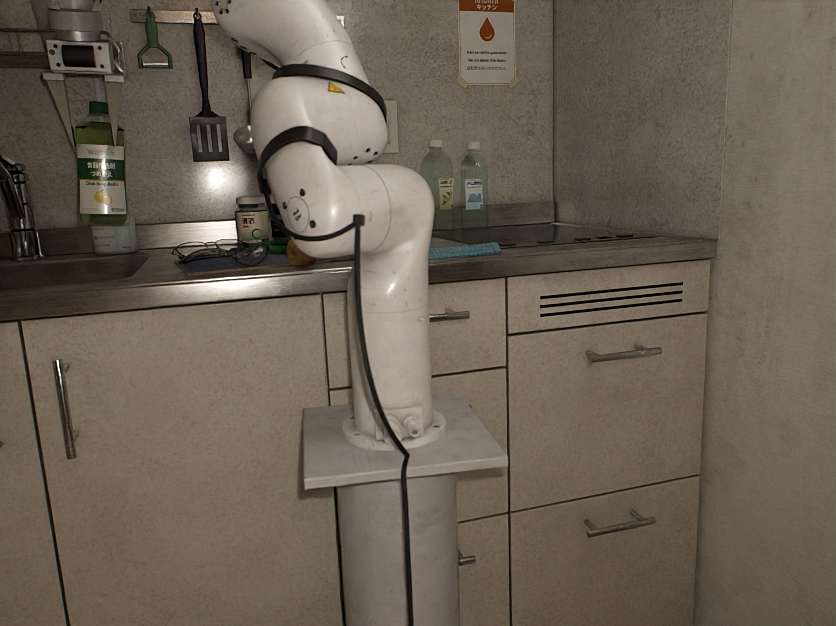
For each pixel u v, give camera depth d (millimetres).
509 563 1157
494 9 1559
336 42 736
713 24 1110
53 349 873
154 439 932
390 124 1529
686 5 1167
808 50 948
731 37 1083
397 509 730
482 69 1576
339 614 1068
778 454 1071
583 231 1380
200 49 1359
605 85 1425
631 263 1101
